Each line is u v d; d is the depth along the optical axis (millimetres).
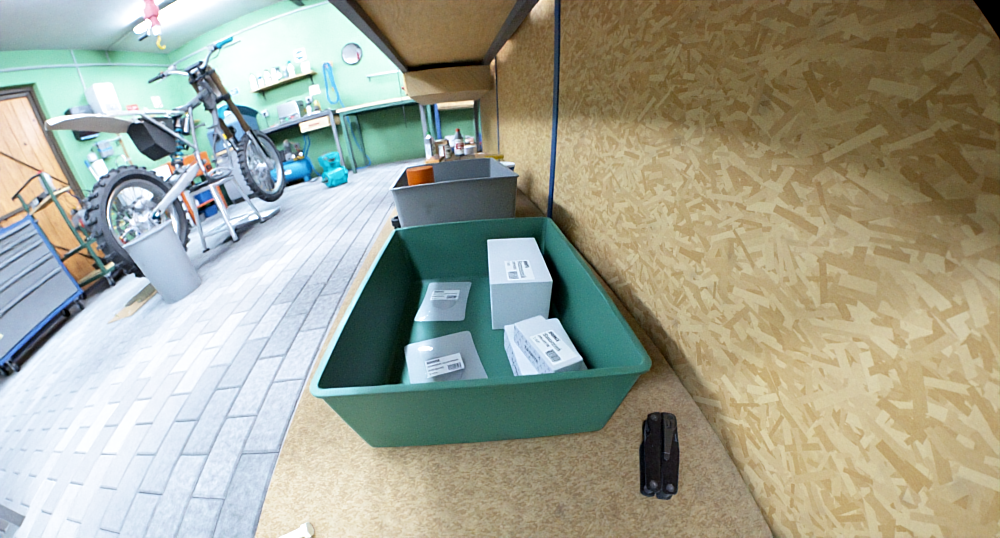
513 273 410
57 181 1151
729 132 223
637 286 484
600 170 531
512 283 392
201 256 1556
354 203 1897
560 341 320
